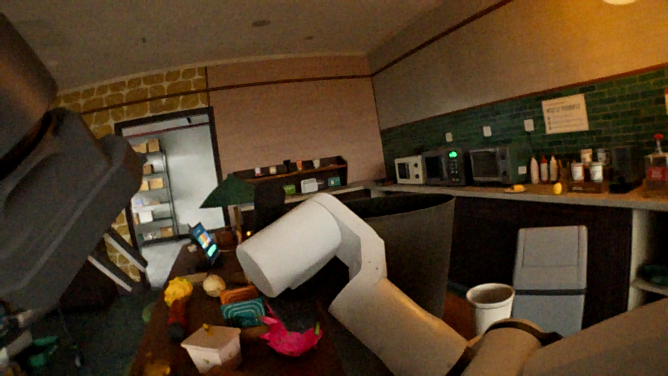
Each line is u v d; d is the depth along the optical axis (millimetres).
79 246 147
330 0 2861
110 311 3027
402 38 3821
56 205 132
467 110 3039
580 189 1543
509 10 2255
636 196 1177
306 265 340
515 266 1305
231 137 4116
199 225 1488
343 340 494
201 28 2924
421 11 3292
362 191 4092
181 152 7357
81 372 1796
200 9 2525
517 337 256
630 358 145
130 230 3676
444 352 266
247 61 4154
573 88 1885
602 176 1485
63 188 135
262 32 3385
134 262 203
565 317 1110
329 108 4539
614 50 1518
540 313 1187
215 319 841
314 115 4471
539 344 250
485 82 2747
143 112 3728
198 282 1147
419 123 3840
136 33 2584
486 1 2459
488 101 2764
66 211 138
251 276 349
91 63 2850
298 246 332
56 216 133
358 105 4680
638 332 151
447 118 3347
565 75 1933
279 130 4319
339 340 503
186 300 978
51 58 2389
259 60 4211
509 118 2557
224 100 4076
